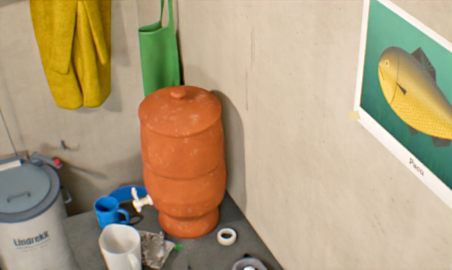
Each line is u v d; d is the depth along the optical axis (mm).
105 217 2009
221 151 1926
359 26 1264
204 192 1919
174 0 2270
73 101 2705
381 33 1201
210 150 1868
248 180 2025
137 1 2736
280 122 1703
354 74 1321
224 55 1955
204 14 2029
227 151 2139
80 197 3072
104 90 2784
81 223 2075
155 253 1964
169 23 2248
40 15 2554
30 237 2466
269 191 1888
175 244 2013
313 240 1690
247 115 1901
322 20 1387
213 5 1942
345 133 1409
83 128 2906
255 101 1822
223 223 2100
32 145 2814
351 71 1329
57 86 2687
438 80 1080
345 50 1332
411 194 1227
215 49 2013
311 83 1498
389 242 1340
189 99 1884
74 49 2638
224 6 1865
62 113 2818
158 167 1866
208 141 1852
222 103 2070
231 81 1953
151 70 2282
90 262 1929
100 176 3073
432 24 1063
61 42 2540
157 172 1879
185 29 2233
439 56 1064
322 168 1546
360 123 1343
